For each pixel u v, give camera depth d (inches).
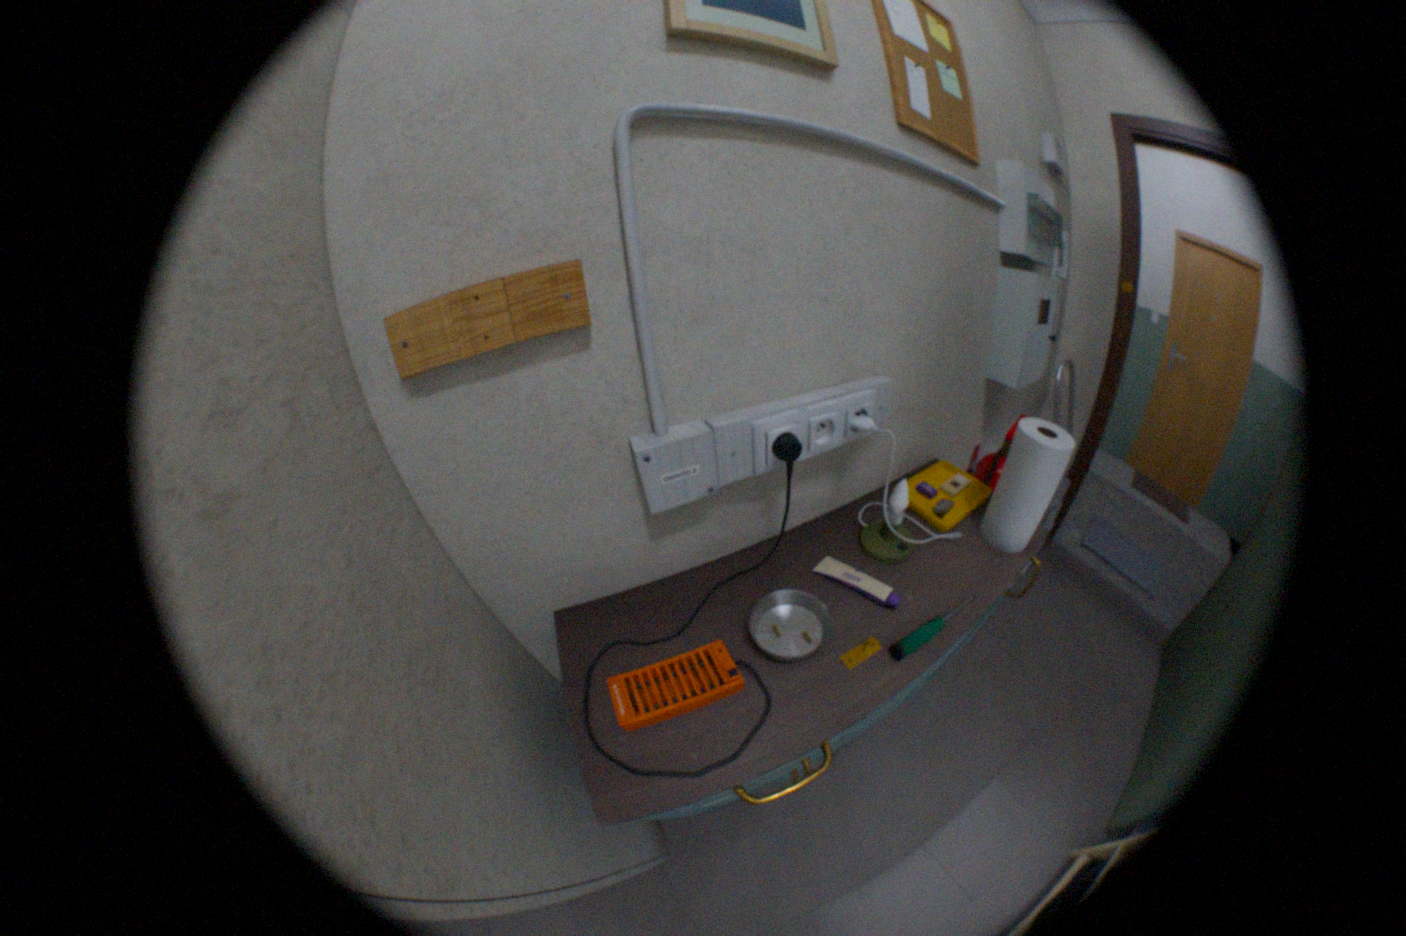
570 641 16.87
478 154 8.14
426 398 11.35
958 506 23.60
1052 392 43.56
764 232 14.51
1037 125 18.06
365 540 8.04
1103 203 21.81
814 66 10.68
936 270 20.08
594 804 8.64
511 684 14.68
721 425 16.82
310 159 3.44
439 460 12.60
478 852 3.68
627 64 8.36
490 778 7.66
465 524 14.32
